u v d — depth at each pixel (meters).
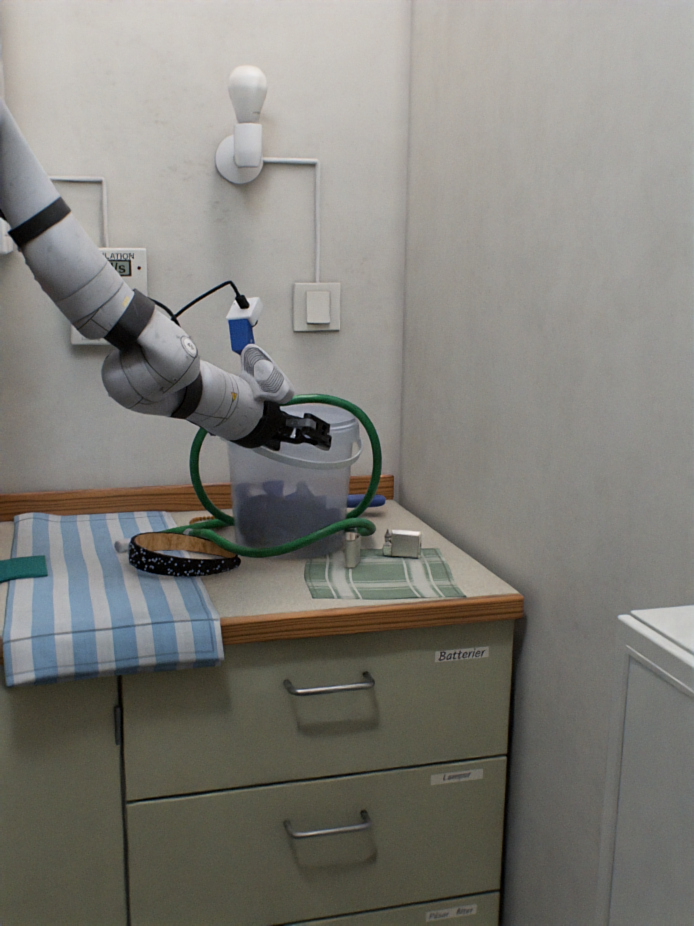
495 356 1.433
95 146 1.604
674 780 0.818
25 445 1.677
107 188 1.622
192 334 1.706
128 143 1.616
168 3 1.586
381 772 1.379
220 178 1.662
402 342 1.800
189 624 1.230
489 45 1.402
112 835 1.299
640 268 1.078
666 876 0.835
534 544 1.346
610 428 1.151
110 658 1.201
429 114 1.625
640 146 1.066
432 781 1.400
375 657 1.337
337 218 1.724
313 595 1.342
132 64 1.592
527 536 1.365
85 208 1.621
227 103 1.640
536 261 1.301
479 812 1.430
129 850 1.309
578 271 1.201
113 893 1.317
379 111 1.703
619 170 1.107
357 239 1.740
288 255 1.717
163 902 1.337
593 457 1.190
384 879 1.415
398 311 1.786
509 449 1.405
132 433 1.716
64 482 1.706
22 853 1.274
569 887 1.300
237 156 1.571
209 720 1.298
